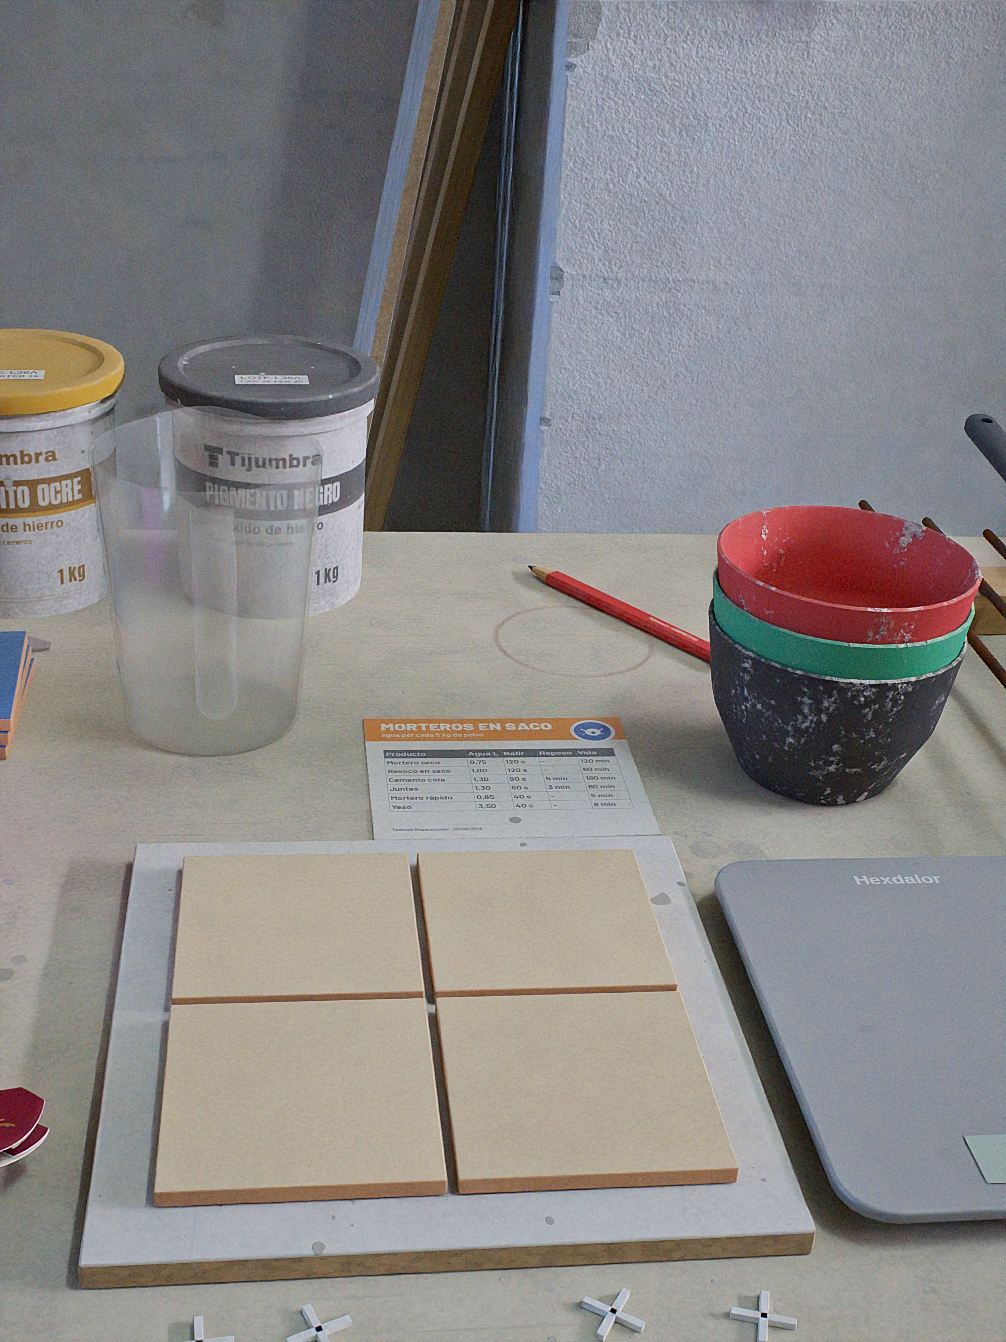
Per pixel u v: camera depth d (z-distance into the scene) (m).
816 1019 0.674
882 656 0.788
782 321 1.704
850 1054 0.657
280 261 2.075
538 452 1.744
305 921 0.710
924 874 0.772
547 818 0.828
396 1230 0.570
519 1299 0.562
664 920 0.739
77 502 0.976
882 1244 0.594
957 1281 0.580
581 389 1.713
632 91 1.582
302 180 2.033
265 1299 0.556
